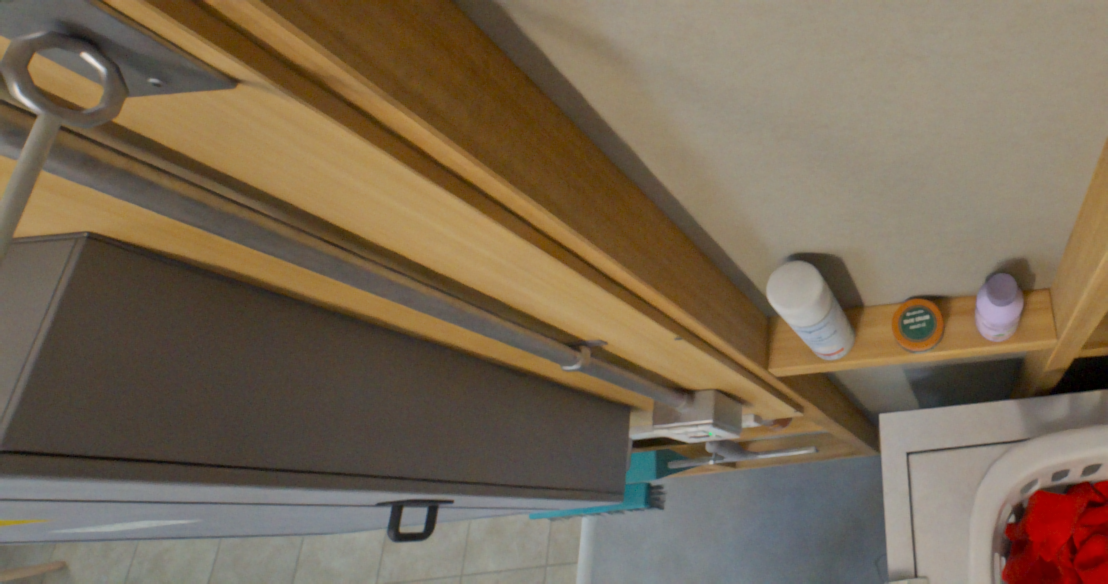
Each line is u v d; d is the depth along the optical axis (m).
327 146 0.298
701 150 0.492
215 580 1.859
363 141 0.297
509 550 1.884
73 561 1.878
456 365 0.588
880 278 0.787
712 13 0.366
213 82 0.249
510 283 0.463
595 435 0.802
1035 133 0.519
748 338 0.782
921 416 1.118
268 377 0.425
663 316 0.594
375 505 0.568
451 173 0.350
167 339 0.372
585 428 0.782
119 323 0.351
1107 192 0.547
